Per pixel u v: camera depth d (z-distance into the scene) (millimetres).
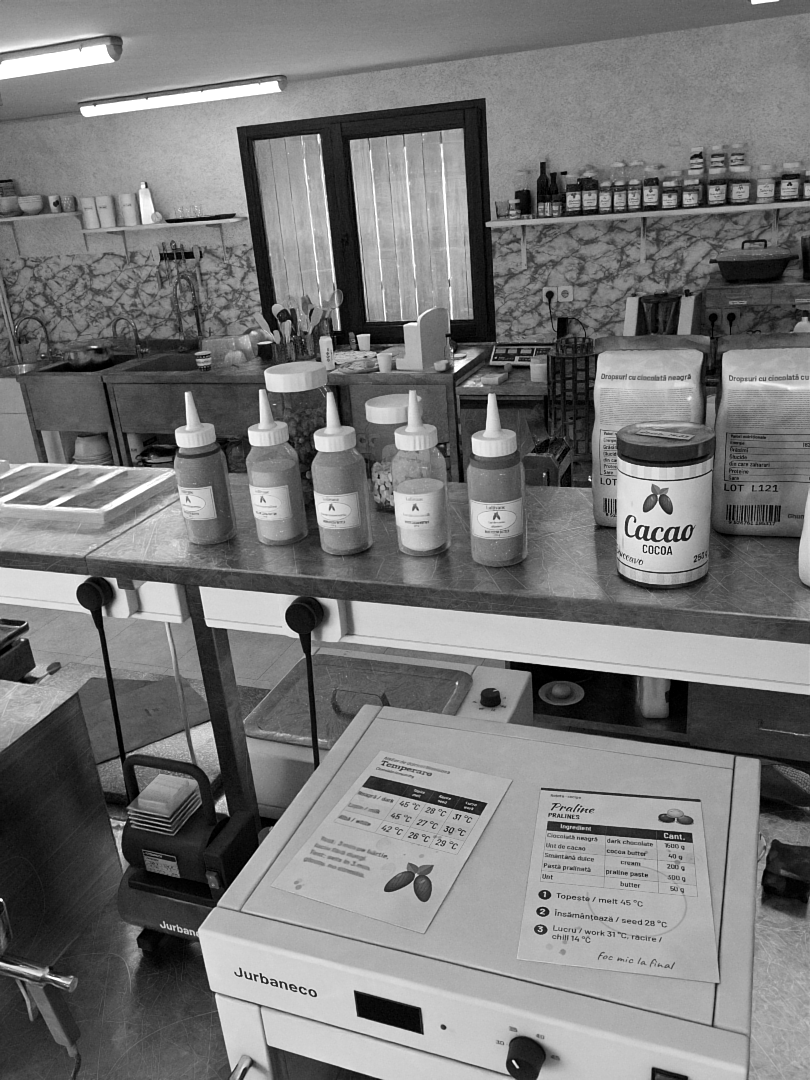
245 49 3525
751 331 4457
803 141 4176
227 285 5510
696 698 2705
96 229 5457
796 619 762
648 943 706
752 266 4213
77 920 1261
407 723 1013
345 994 721
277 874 811
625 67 4318
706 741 2748
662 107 4326
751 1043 1032
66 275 5899
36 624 4320
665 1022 642
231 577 963
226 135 5153
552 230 4716
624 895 753
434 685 1541
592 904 747
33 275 5992
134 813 1139
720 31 4129
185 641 4029
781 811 1380
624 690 3039
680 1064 622
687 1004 654
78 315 5986
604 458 945
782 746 2665
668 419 907
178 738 1661
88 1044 1105
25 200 5556
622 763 915
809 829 1340
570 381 4356
